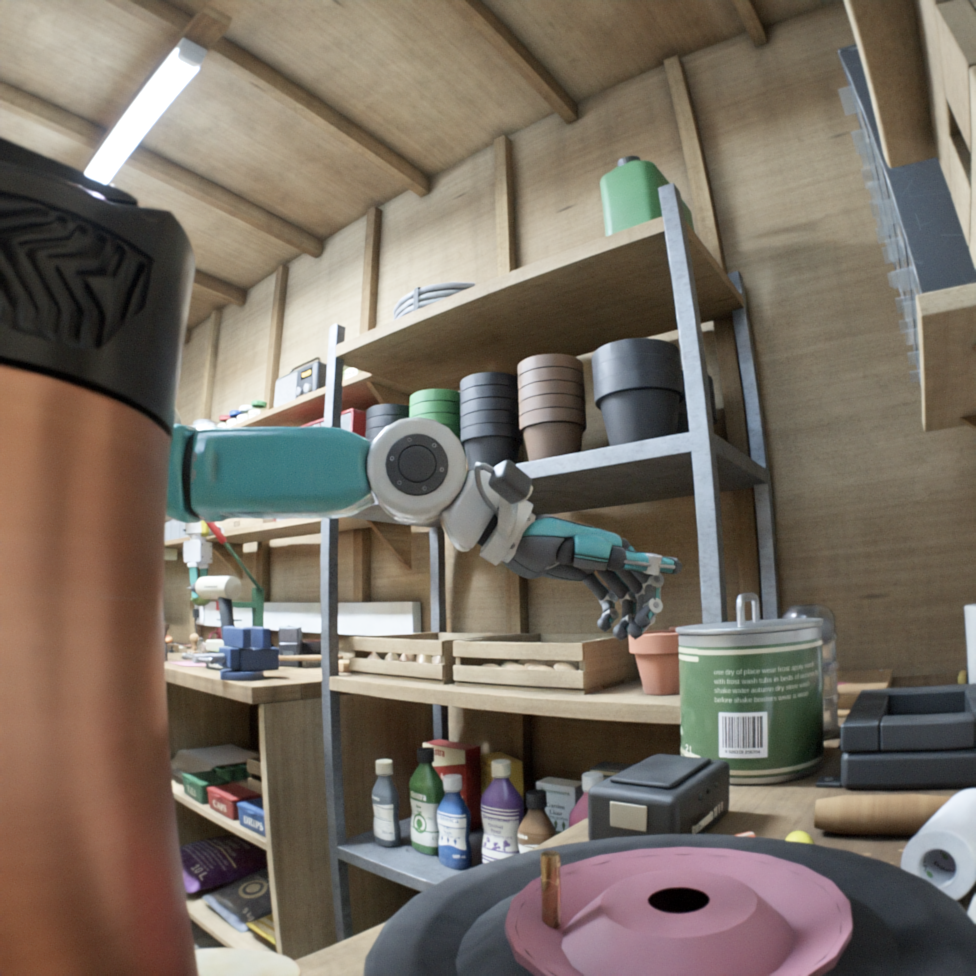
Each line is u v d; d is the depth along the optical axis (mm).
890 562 1081
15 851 52
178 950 72
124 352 77
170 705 1980
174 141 1764
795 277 1262
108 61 1382
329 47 1470
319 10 1341
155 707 82
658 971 168
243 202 2096
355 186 2087
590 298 1232
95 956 56
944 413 682
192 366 3026
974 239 253
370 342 1414
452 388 1746
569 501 1340
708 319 1321
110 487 74
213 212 2168
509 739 1515
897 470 1094
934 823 261
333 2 1320
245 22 1347
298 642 1741
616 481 1132
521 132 1821
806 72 1269
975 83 158
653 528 1405
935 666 998
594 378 1101
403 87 1639
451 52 1514
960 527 1005
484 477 365
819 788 473
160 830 76
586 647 1048
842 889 220
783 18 1307
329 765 1317
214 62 1397
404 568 1866
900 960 156
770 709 515
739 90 1380
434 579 1690
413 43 1477
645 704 904
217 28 1194
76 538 68
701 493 896
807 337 1235
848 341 1179
